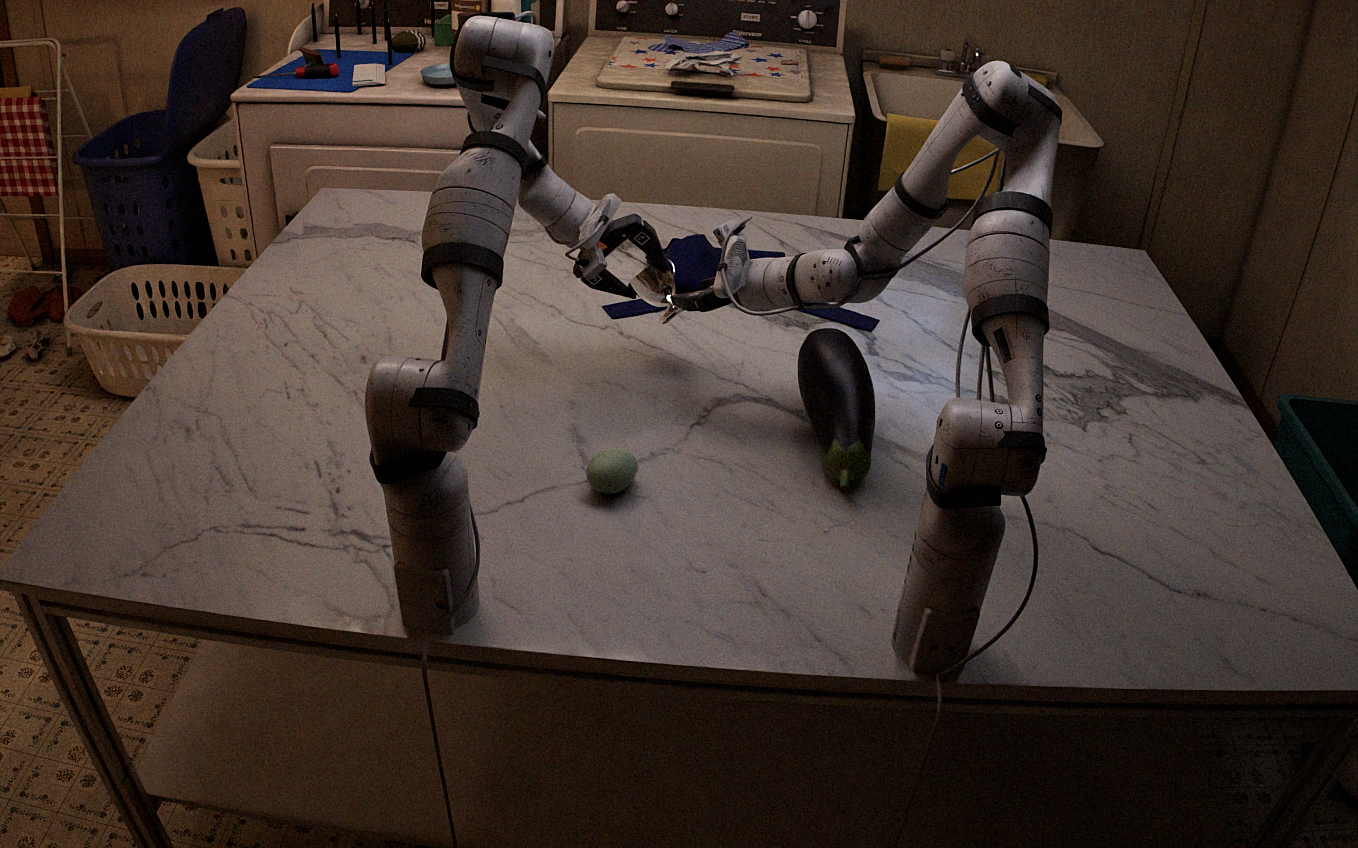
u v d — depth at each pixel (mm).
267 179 2430
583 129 2383
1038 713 1213
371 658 1229
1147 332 1908
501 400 1605
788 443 1549
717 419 1591
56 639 1278
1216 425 1652
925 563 1119
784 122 2339
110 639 2099
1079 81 2961
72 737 1870
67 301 2987
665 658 1189
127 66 3139
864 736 1742
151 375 2963
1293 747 2000
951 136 1198
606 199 1524
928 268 2069
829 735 1742
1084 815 1606
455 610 1178
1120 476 1520
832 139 2352
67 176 3371
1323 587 1322
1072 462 1544
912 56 2959
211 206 2922
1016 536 1395
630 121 2367
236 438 1488
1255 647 1225
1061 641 1232
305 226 2105
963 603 1127
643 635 1217
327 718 1704
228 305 1817
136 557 1262
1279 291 2970
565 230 1542
